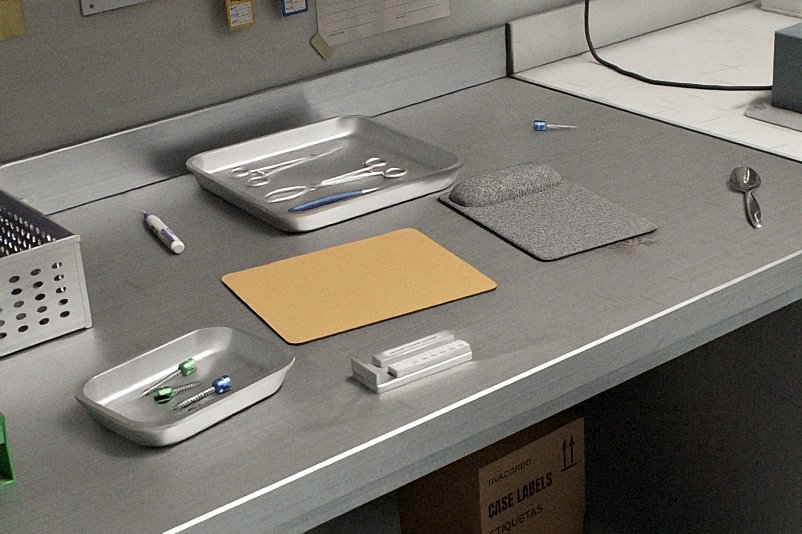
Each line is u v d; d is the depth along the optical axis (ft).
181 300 5.170
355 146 6.428
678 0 7.795
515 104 6.842
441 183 5.903
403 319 4.931
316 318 4.954
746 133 6.311
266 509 4.076
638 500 7.551
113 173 6.080
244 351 4.702
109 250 5.605
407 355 4.618
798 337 6.389
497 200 5.734
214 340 4.748
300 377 4.615
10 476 4.165
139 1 5.980
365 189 5.884
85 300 4.974
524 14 7.258
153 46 6.094
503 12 7.174
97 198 6.068
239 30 6.317
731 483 6.980
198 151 6.294
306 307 5.034
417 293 5.078
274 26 6.416
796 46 6.302
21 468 4.232
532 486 6.964
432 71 6.935
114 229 5.788
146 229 5.768
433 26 6.940
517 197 5.771
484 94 7.000
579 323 4.826
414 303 5.009
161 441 4.257
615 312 4.881
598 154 6.196
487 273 5.214
